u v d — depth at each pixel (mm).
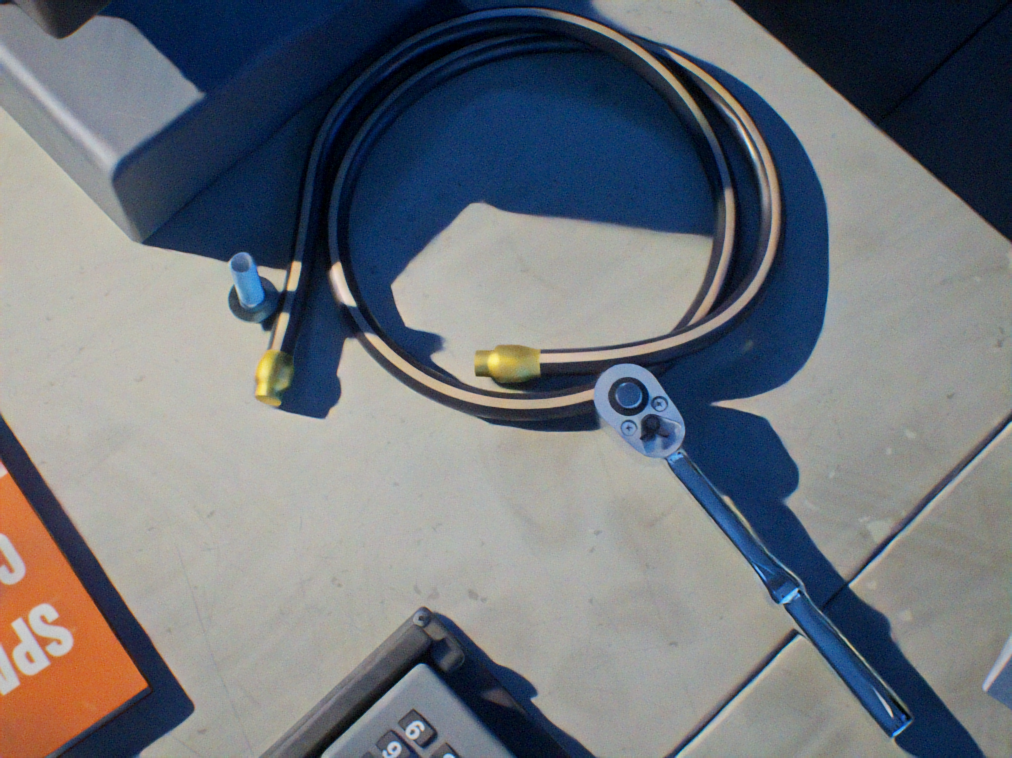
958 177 1964
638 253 898
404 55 919
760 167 900
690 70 918
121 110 844
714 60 934
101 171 839
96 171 843
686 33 939
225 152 894
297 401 874
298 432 869
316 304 891
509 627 837
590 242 901
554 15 914
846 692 813
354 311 875
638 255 898
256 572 846
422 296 892
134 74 851
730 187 896
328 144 907
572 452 864
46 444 868
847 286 892
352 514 855
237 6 868
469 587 843
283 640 835
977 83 2001
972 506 854
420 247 900
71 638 822
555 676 829
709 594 841
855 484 858
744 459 863
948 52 2014
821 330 884
